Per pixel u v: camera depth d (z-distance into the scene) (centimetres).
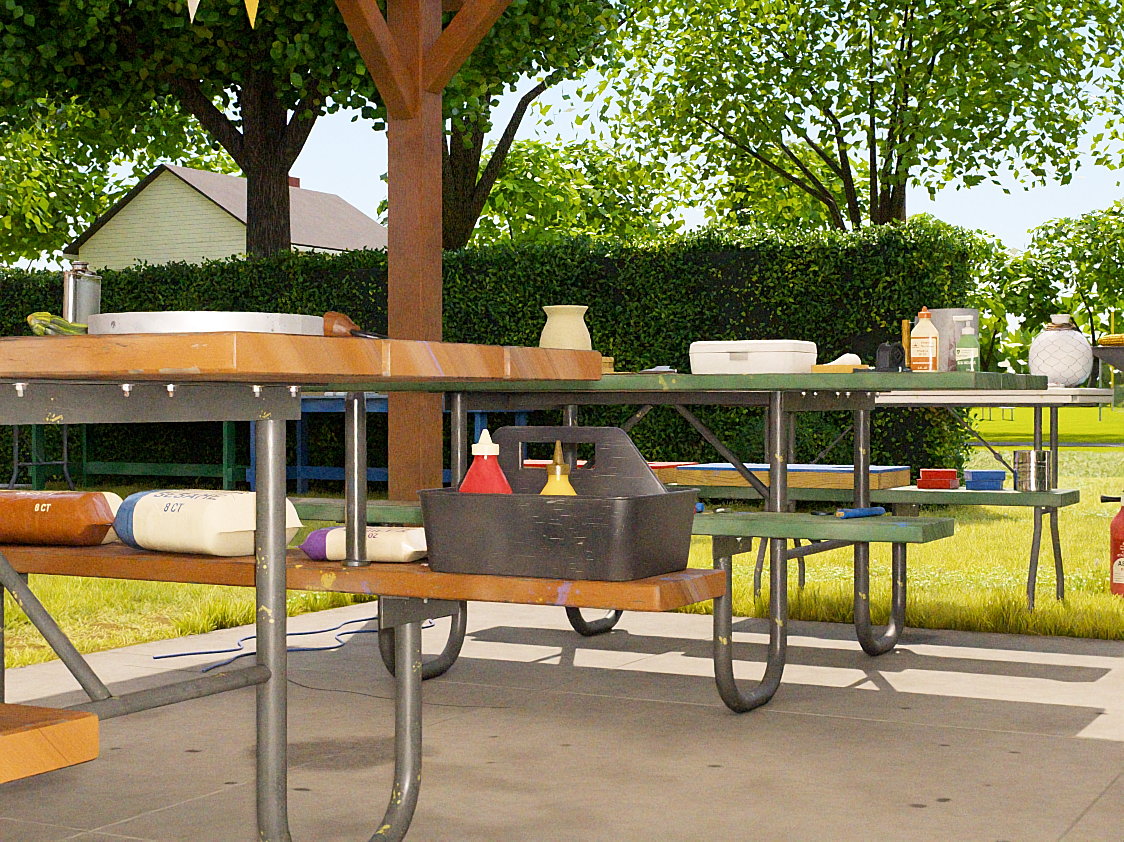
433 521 247.6
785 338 1060.8
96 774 322.2
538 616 556.9
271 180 1323.1
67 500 291.0
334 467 1191.3
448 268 1171.7
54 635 210.1
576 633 516.1
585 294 1119.7
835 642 496.1
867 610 457.9
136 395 206.8
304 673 441.2
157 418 210.1
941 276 1006.9
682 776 319.7
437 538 247.6
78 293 238.3
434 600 266.2
